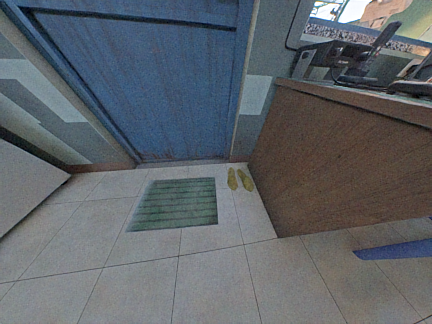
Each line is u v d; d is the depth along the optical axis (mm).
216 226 637
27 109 481
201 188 820
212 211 695
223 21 409
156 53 469
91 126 591
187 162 1035
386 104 196
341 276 494
